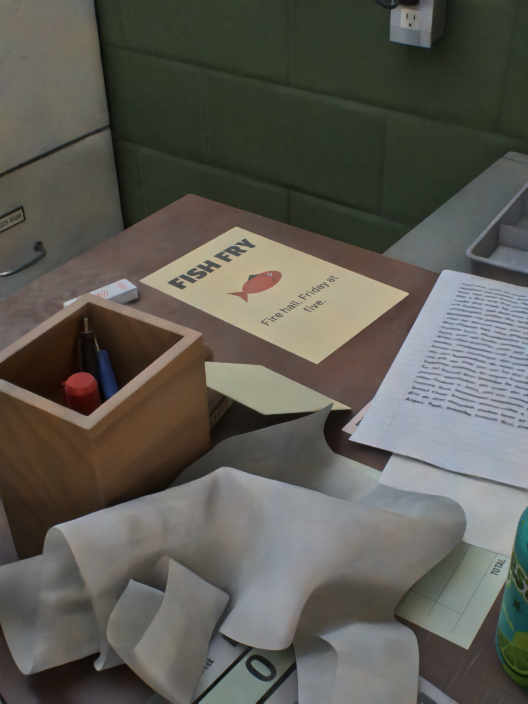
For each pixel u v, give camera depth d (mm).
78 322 547
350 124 1565
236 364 674
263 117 1675
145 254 898
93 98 1857
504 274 1042
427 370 727
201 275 861
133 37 1775
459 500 608
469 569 560
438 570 560
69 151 1852
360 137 1566
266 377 671
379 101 1507
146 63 1786
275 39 1572
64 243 1928
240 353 756
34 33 1681
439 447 649
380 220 1629
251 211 1814
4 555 579
